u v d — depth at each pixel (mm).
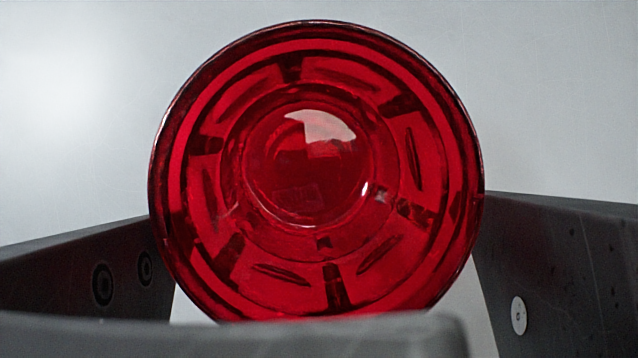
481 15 195
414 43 195
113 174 193
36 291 53
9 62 180
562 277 64
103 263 76
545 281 71
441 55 197
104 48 184
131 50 186
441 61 197
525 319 79
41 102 185
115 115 189
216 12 187
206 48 189
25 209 191
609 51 203
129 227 89
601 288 52
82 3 180
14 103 183
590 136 208
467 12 195
